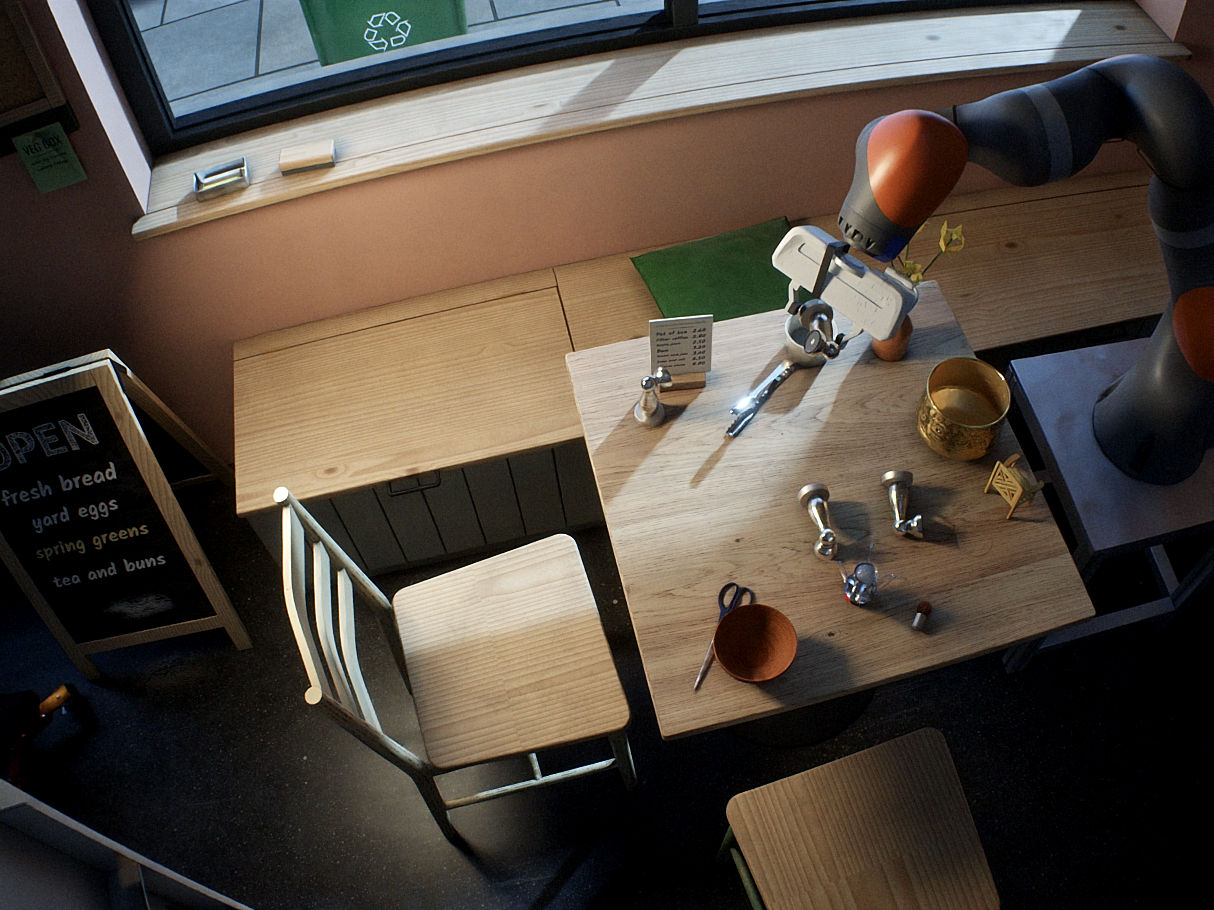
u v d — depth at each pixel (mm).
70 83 1618
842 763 1725
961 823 1654
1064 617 1534
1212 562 1980
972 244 2335
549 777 1989
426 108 2023
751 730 2213
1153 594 2330
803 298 2167
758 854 1650
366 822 2143
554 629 1882
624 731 1857
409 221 2130
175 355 2268
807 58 2060
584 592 1918
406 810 2156
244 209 1923
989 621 1539
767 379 1748
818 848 1650
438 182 2062
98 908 749
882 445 1714
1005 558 1594
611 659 1848
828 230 2369
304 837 2125
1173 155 1253
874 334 1405
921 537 1604
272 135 2014
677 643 1549
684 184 2225
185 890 895
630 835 2113
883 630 1542
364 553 2318
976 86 2145
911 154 1266
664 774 2181
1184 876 1965
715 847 2091
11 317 2022
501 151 2035
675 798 2151
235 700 2299
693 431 1744
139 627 2249
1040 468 2532
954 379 1724
